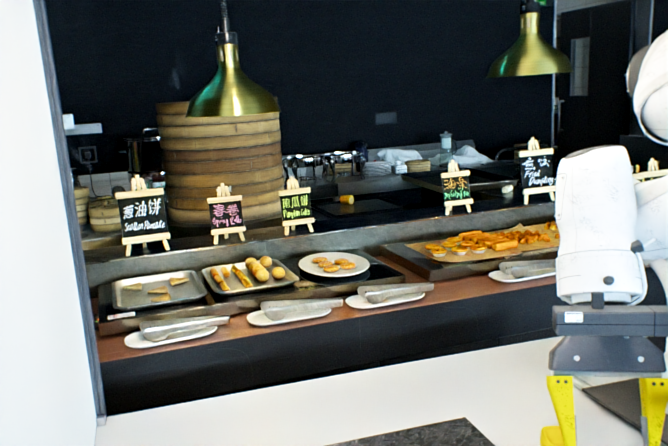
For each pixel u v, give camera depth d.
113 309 1.914
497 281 2.100
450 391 1.481
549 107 5.649
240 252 2.324
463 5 5.216
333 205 3.366
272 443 1.309
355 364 1.882
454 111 5.370
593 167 0.760
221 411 1.454
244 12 4.693
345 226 2.492
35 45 1.211
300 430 1.351
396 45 5.102
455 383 1.518
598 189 0.752
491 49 5.369
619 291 0.731
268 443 1.310
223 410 1.458
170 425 1.408
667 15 5.849
